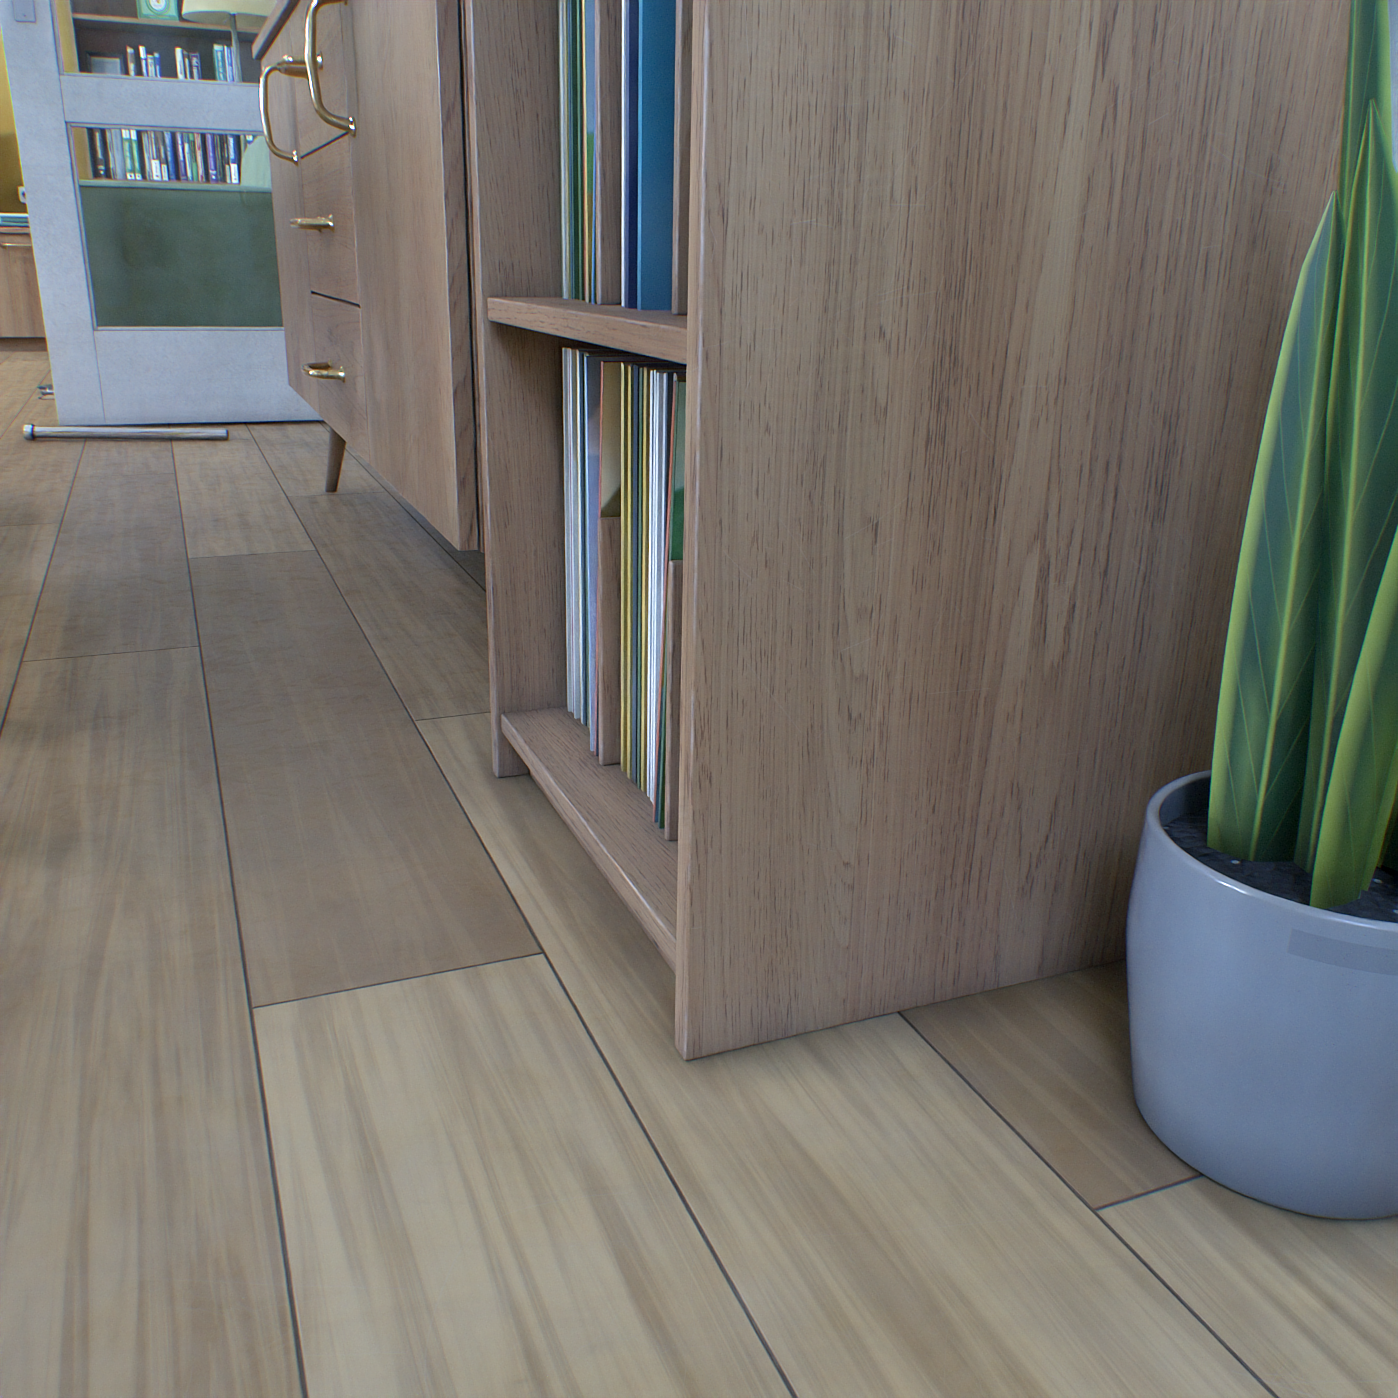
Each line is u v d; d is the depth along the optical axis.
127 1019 0.773
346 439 1.698
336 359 1.703
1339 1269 0.600
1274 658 0.618
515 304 0.923
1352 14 0.571
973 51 0.613
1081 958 0.845
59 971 0.822
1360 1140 0.598
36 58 2.934
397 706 1.310
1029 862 0.799
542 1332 0.555
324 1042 0.754
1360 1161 0.605
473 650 1.499
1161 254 0.692
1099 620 0.758
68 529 2.083
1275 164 0.702
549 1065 0.738
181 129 3.082
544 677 1.122
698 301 0.602
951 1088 0.725
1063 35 0.628
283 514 2.235
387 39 1.139
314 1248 0.599
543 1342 0.550
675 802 0.870
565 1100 0.707
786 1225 0.620
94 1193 0.631
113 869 0.957
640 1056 0.748
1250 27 0.668
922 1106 0.709
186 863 0.969
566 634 1.102
